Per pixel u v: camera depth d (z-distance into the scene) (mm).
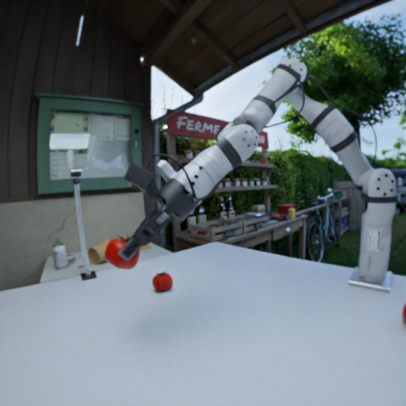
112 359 296
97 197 1264
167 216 314
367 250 477
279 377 250
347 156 500
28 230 969
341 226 3921
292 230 2002
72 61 1067
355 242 3443
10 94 840
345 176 6654
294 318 402
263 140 2481
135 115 1343
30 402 171
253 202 3156
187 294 564
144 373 271
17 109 883
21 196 941
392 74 3762
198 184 367
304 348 305
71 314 426
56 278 738
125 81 1345
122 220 1383
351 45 2545
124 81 1334
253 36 1168
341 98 3815
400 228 3885
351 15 720
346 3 707
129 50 1328
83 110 1106
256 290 560
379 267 451
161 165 389
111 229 1330
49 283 593
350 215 4324
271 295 521
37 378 216
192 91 1860
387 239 442
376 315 342
